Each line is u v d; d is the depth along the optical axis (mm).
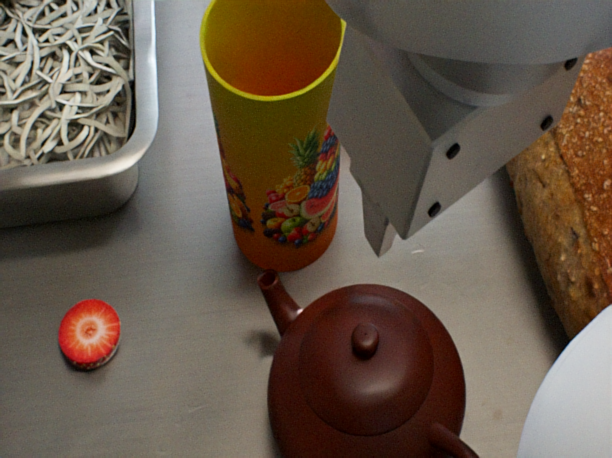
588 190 834
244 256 919
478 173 633
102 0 976
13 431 863
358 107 615
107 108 934
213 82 826
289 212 875
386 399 804
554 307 868
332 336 822
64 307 905
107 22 969
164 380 876
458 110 584
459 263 911
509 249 914
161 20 1023
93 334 886
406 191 608
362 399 803
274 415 829
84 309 895
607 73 850
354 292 854
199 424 860
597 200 830
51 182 889
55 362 886
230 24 869
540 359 874
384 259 914
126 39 976
